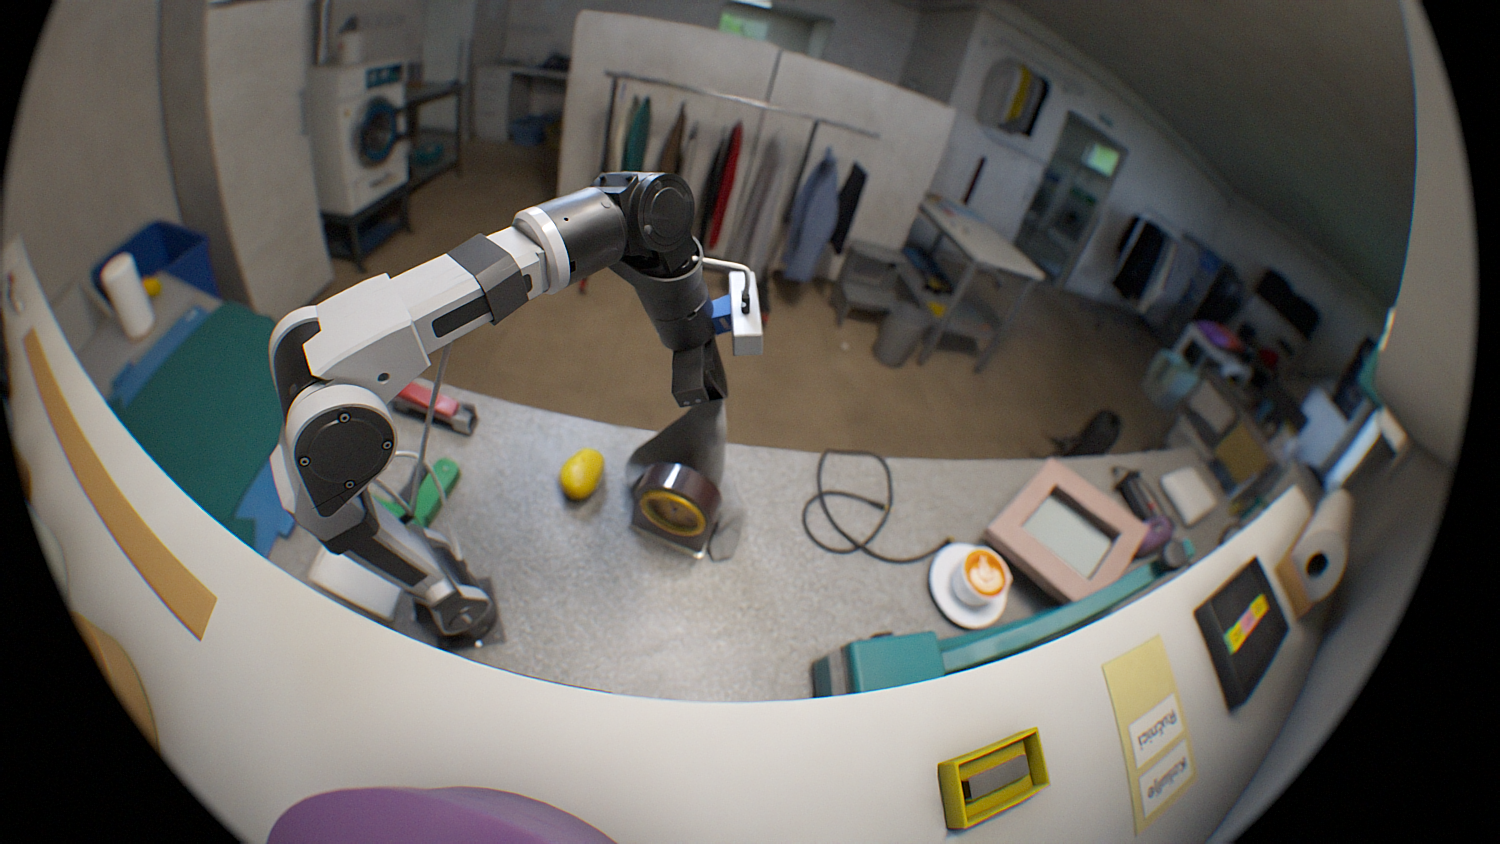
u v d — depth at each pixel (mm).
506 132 4419
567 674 348
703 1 4330
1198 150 3626
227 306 537
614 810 81
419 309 185
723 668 400
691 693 365
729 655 417
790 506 636
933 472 752
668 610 454
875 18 4426
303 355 148
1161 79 2489
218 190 916
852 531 614
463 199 3104
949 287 3052
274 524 313
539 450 608
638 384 1992
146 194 681
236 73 822
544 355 1980
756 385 2185
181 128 723
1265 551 195
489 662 326
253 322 538
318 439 130
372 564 196
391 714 81
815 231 2396
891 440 2046
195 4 480
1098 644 158
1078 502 554
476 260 219
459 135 3218
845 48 4640
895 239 2991
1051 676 145
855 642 362
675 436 524
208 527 88
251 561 95
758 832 81
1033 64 3407
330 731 57
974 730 123
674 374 357
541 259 241
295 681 65
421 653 112
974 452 2072
